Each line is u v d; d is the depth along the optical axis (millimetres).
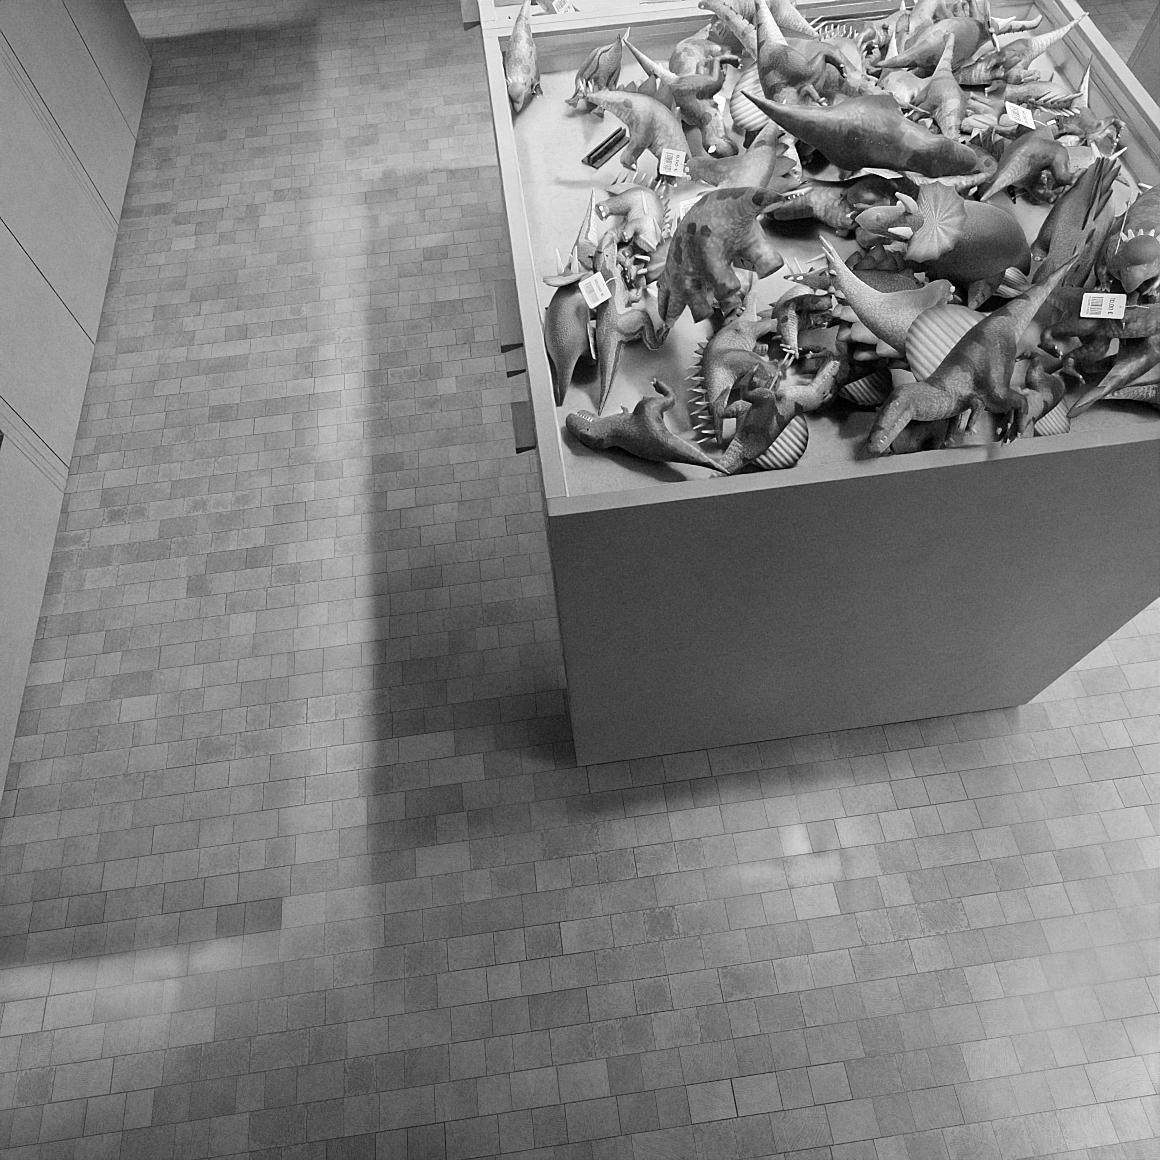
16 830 1606
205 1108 1375
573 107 1266
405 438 2036
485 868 1544
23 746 1687
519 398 2085
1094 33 1212
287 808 1609
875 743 1634
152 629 1805
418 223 2414
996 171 984
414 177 2515
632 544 909
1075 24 1199
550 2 1424
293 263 2349
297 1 3015
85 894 1544
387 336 2202
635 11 1279
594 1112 1355
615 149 1207
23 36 2043
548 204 1160
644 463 942
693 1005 1425
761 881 1518
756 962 1454
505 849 1559
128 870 1563
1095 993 1414
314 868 1554
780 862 1533
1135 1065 1363
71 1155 1350
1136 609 1274
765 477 854
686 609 1068
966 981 1429
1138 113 1133
